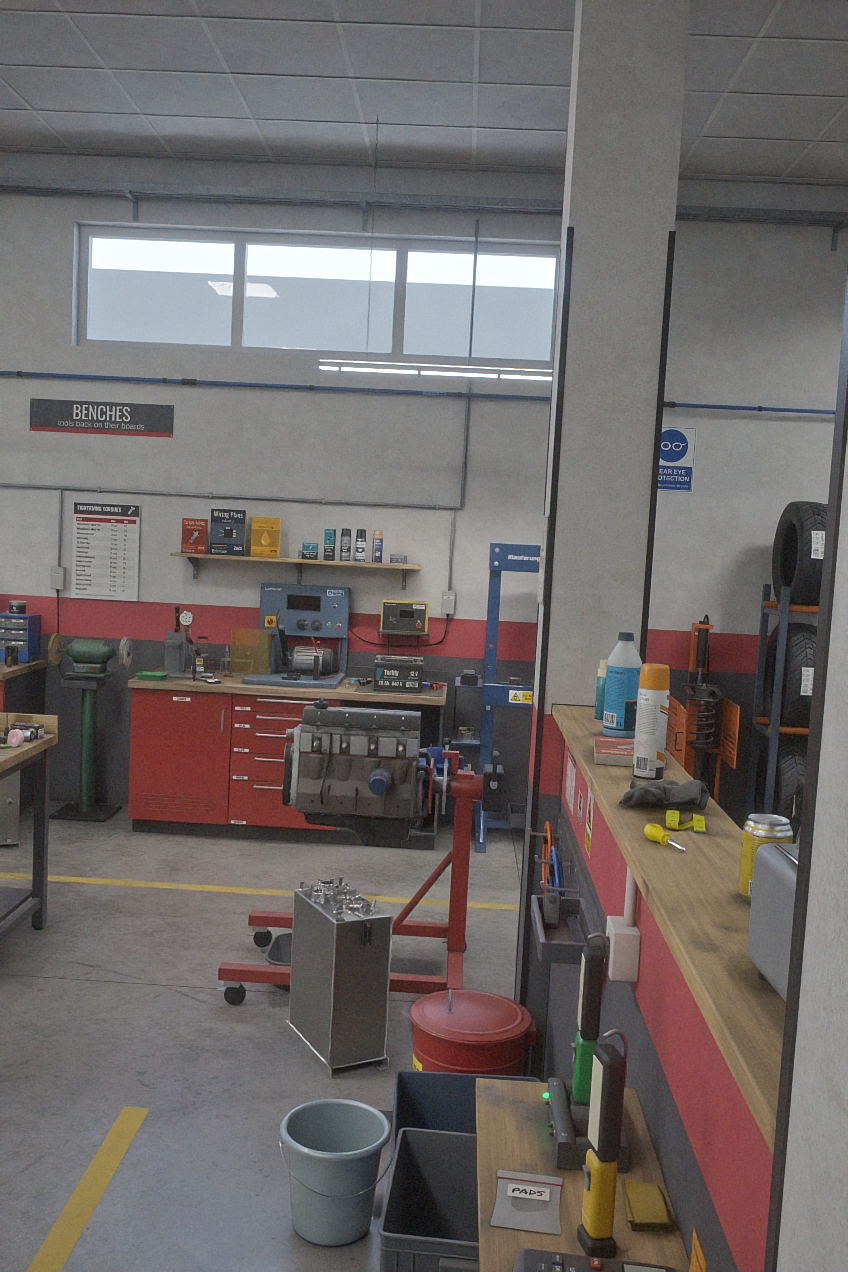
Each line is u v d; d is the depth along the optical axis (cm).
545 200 659.6
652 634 697.8
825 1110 71.9
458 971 431.1
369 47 513.2
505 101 568.4
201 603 707.2
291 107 591.4
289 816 648.1
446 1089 293.9
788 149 615.3
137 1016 414.3
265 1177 316.1
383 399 691.7
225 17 490.3
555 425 326.6
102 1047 388.6
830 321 677.2
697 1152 139.5
